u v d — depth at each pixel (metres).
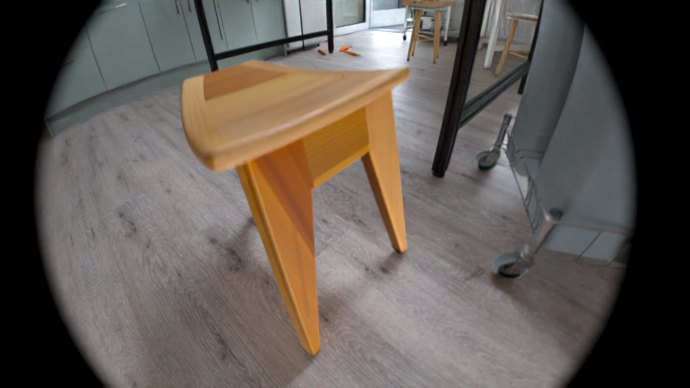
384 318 0.569
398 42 2.992
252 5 2.118
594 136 0.395
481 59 2.350
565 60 0.525
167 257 0.714
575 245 0.508
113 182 1.015
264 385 0.471
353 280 0.645
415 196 0.878
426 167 1.005
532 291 0.590
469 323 0.547
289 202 0.354
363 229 0.773
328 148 0.382
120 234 0.786
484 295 0.595
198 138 0.305
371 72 0.479
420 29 2.936
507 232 0.739
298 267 0.400
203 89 0.468
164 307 0.596
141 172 1.061
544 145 0.667
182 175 1.028
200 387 0.464
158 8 1.635
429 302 0.592
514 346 0.498
